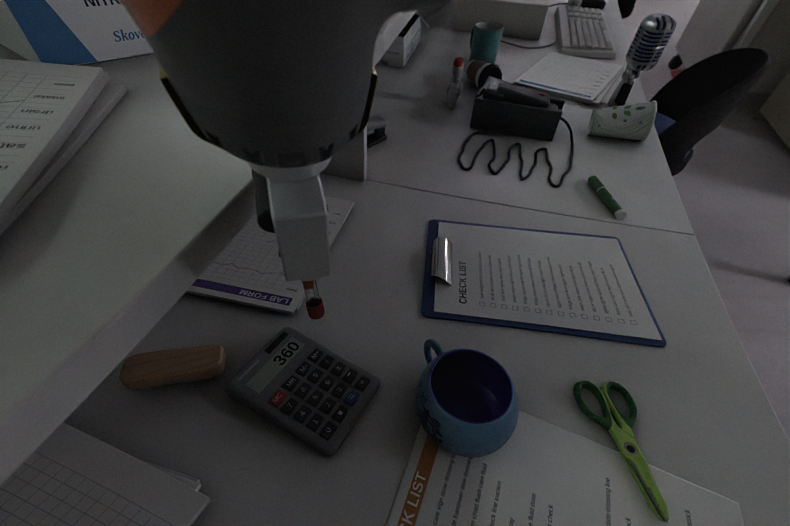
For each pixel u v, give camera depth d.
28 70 0.423
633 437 0.484
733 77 1.449
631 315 0.616
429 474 0.446
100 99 0.426
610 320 0.606
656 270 0.694
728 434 0.507
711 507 0.452
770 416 0.528
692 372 0.561
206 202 0.338
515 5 1.442
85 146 0.379
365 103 0.245
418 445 0.466
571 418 0.502
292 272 0.304
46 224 0.307
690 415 0.519
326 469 0.444
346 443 0.463
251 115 0.204
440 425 0.429
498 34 1.232
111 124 0.408
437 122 1.035
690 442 0.496
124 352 0.268
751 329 1.708
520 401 0.512
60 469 0.424
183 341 0.545
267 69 0.183
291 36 0.172
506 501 0.435
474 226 0.744
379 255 0.681
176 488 0.412
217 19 0.165
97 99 0.425
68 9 0.462
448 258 0.669
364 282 0.635
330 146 0.238
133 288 0.271
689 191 2.377
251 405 0.476
